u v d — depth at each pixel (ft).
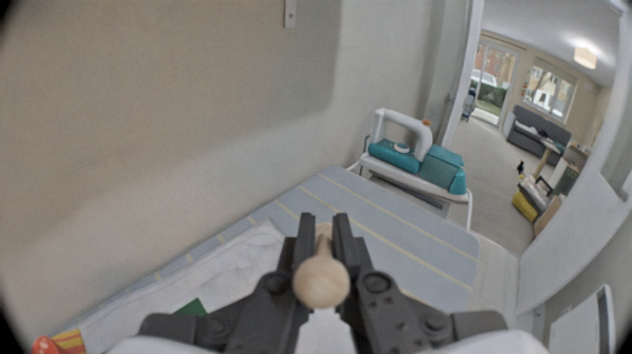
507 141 10.592
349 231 0.253
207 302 0.622
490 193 5.721
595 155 1.413
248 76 0.825
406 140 3.521
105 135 0.439
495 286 2.917
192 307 0.581
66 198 0.338
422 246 0.924
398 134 2.950
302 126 1.249
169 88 0.581
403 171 1.444
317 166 1.566
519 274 2.935
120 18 0.320
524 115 9.919
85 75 0.306
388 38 1.610
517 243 3.781
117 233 0.555
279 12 0.773
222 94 0.768
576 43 3.056
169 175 0.708
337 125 1.549
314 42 1.019
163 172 0.681
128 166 0.548
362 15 1.208
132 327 0.412
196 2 0.496
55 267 0.267
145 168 0.610
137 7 0.346
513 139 9.985
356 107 1.660
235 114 0.860
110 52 0.349
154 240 0.721
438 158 1.216
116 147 0.488
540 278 2.066
